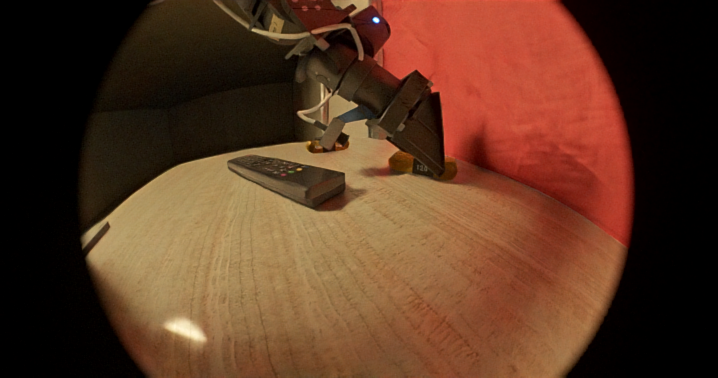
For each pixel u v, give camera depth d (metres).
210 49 1.744
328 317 0.060
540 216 0.116
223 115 5.512
